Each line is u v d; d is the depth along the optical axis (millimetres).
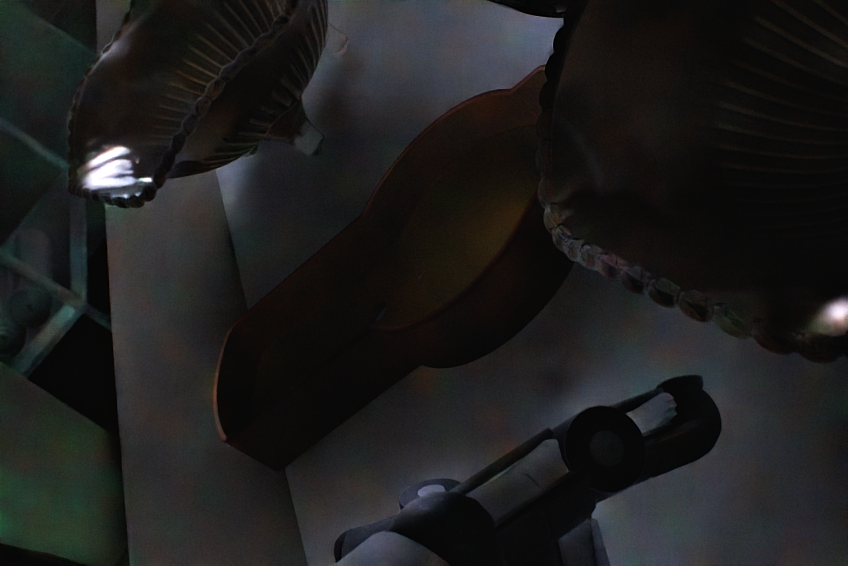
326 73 548
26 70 2515
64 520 1904
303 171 513
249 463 433
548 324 356
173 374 508
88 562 1949
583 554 216
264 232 511
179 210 589
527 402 346
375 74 514
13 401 1992
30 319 2266
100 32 858
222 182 569
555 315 356
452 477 353
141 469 491
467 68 462
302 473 406
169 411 496
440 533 198
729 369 299
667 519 289
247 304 492
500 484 209
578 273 358
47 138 2597
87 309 2194
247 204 537
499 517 204
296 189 510
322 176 500
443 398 374
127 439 514
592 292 350
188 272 547
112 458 2099
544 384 344
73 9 2474
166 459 478
